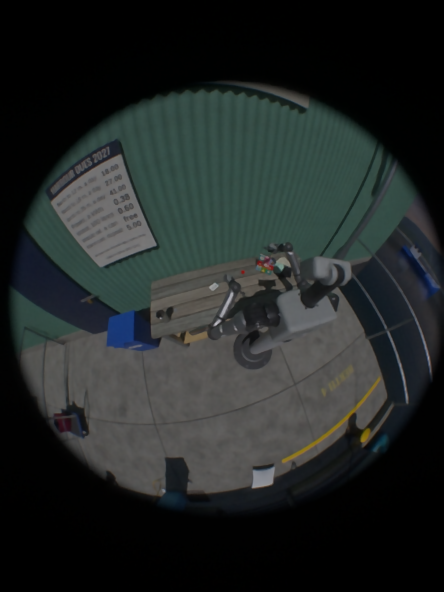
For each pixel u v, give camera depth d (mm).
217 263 1316
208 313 1006
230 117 255
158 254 968
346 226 1250
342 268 290
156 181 497
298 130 309
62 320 965
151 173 446
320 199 844
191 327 943
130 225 634
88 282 828
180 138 323
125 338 1012
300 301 463
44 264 375
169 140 316
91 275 796
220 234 1000
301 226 1140
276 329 515
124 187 421
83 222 427
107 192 387
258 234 1114
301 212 979
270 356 1507
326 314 432
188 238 945
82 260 638
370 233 1502
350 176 572
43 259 345
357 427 738
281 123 282
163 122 205
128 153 281
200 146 397
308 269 338
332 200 852
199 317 987
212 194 696
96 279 860
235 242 1123
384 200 754
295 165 558
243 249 1241
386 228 1425
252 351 1352
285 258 1330
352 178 590
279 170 600
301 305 454
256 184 684
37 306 529
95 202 387
